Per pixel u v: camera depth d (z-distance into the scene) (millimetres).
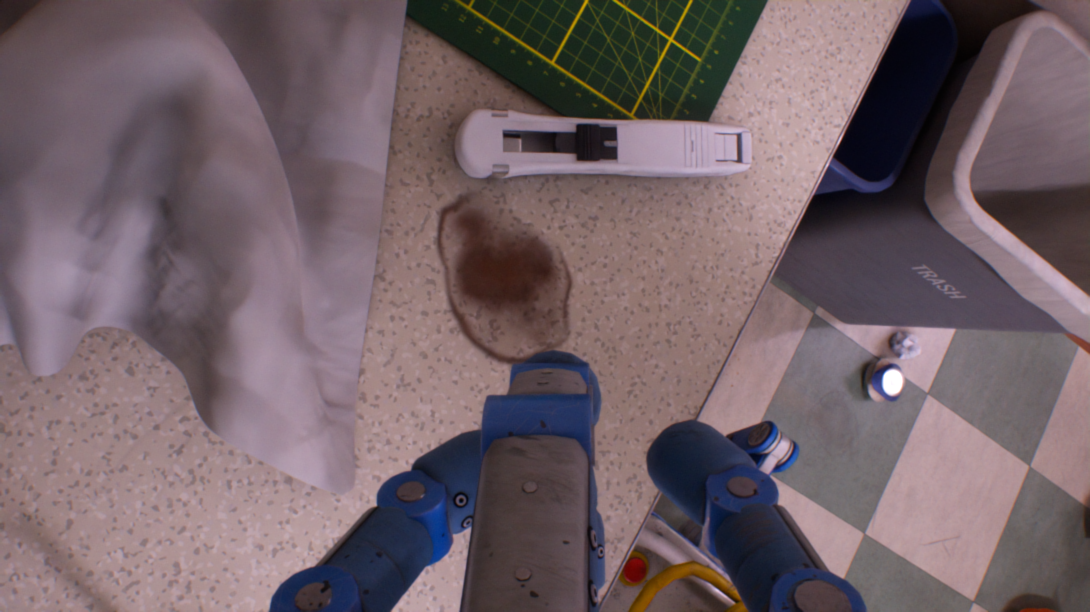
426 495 188
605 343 429
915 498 1592
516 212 418
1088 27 1034
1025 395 1688
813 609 152
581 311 426
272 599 163
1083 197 1238
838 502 1539
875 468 1567
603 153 406
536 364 172
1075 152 1181
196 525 366
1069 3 1017
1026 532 1673
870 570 1553
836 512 1536
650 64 441
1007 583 1652
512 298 415
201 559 366
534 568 109
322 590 163
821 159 475
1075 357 1736
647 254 439
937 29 1109
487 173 396
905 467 1588
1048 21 1006
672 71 444
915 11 1111
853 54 486
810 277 1430
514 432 132
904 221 1080
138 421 361
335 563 171
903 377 1541
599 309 429
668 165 418
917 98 1095
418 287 401
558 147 404
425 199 405
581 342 425
